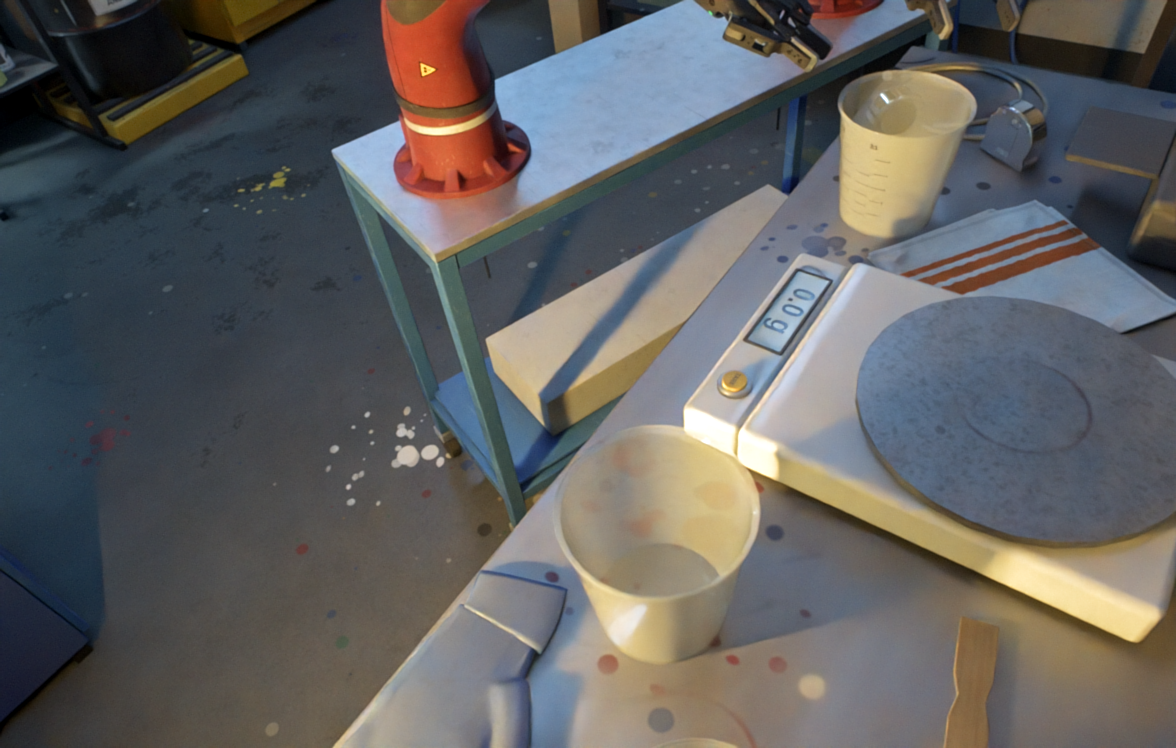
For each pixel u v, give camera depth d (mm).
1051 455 546
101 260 2520
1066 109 932
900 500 552
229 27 3362
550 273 2258
